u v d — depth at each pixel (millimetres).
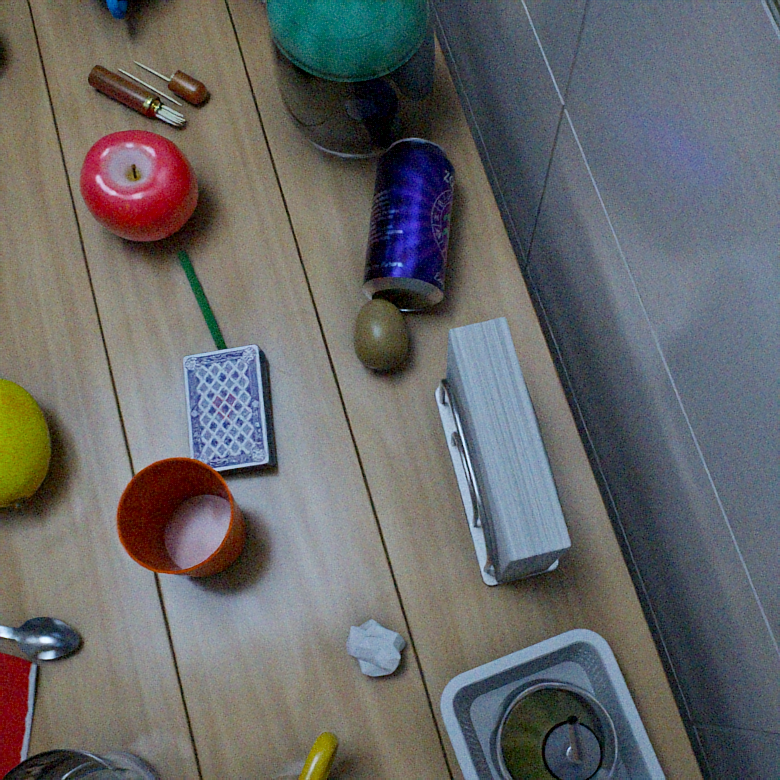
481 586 694
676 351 557
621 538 817
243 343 747
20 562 701
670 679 790
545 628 685
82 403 734
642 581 789
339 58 649
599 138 582
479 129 904
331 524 707
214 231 773
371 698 673
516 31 690
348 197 781
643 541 750
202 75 814
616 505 801
